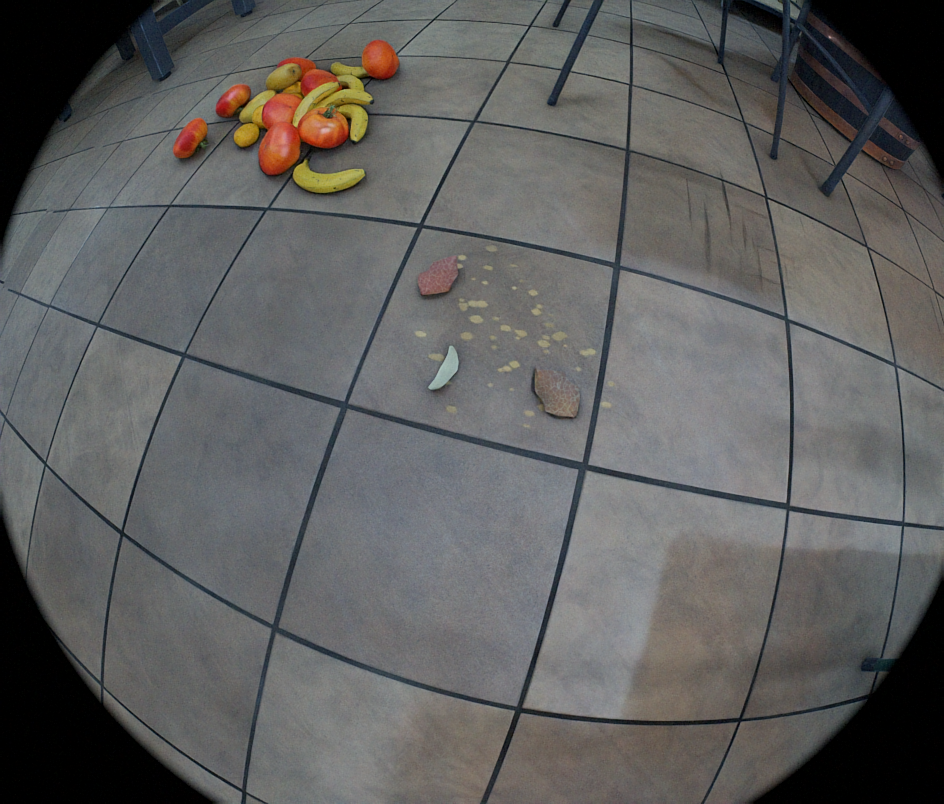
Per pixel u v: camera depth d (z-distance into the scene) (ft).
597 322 2.015
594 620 1.505
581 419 1.834
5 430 1.803
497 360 1.944
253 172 2.545
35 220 2.820
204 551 1.599
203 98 3.205
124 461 1.756
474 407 1.861
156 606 1.472
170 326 2.067
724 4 2.542
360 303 2.075
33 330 2.149
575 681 1.405
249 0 4.256
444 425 1.832
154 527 1.628
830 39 2.212
